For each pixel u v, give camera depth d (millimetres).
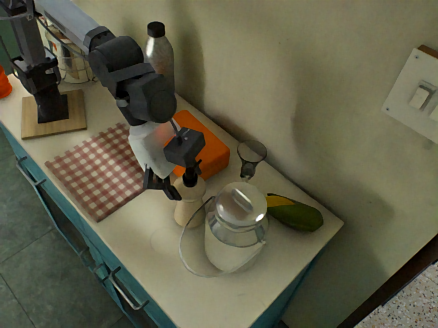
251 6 761
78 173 923
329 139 798
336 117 753
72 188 888
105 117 1057
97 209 859
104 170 932
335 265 1031
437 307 1684
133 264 790
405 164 693
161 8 988
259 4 743
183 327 717
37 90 937
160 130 684
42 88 947
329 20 650
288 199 854
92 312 1577
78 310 1578
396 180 727
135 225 848
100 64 592
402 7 552
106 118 1055
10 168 2017
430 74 549
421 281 1758
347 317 1209
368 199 808
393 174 724
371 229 851
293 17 701
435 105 565
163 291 758
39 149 969
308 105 790
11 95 1089
